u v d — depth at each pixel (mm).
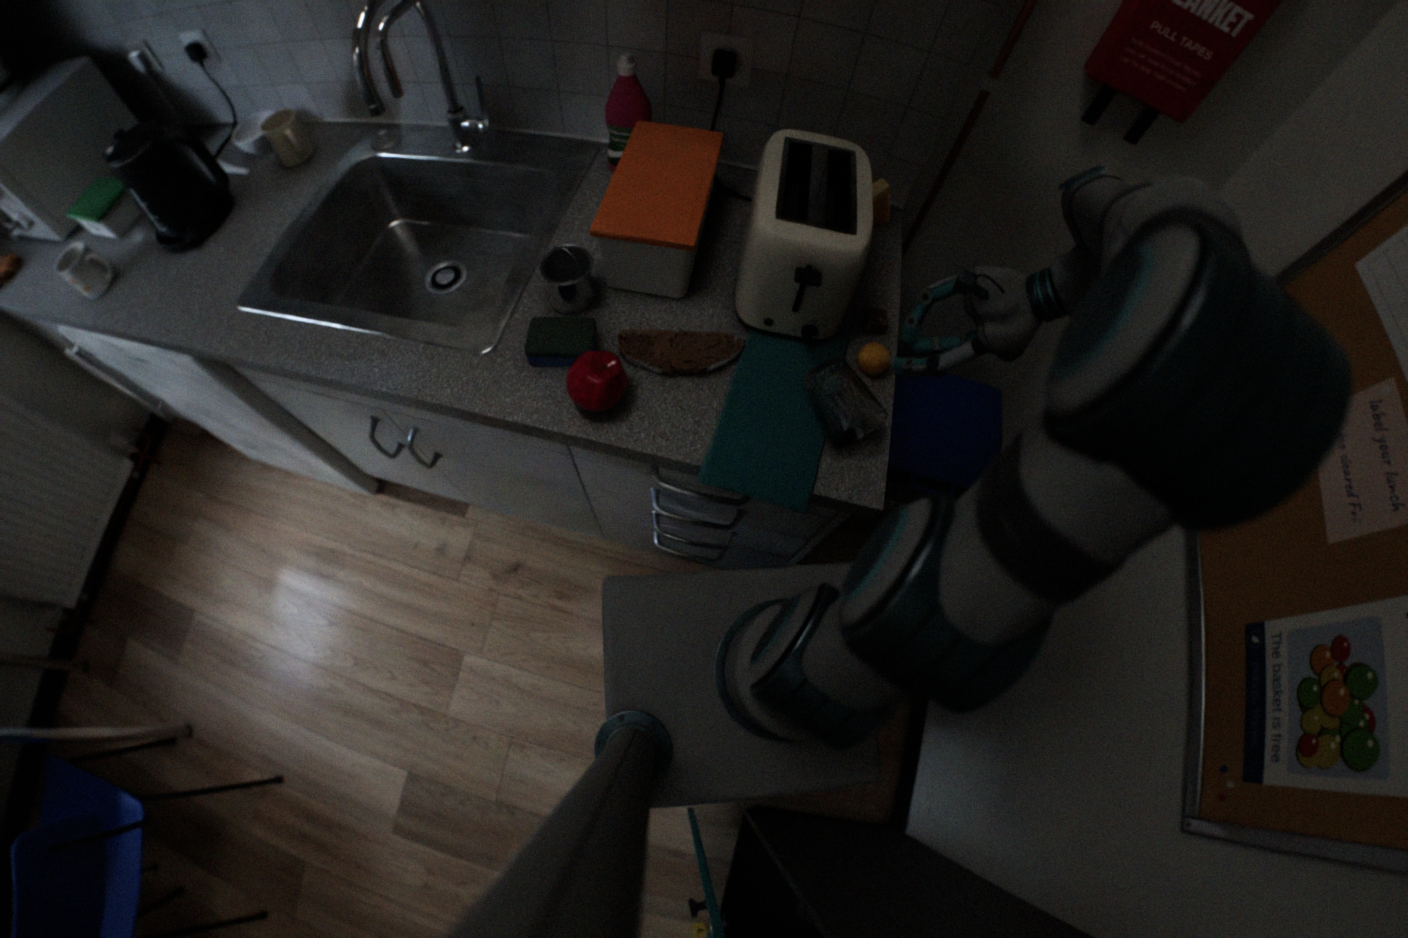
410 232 1040
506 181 927
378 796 1282
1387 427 369
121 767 1185
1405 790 271
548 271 751
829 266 639
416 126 929
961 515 269
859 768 596
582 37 734
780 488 706
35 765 1104
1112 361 161
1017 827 859
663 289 785
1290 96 477
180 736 1218
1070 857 700
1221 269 134
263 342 736
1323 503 442
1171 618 665
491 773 1339
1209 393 140
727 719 609
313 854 1198
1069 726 823
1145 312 150
